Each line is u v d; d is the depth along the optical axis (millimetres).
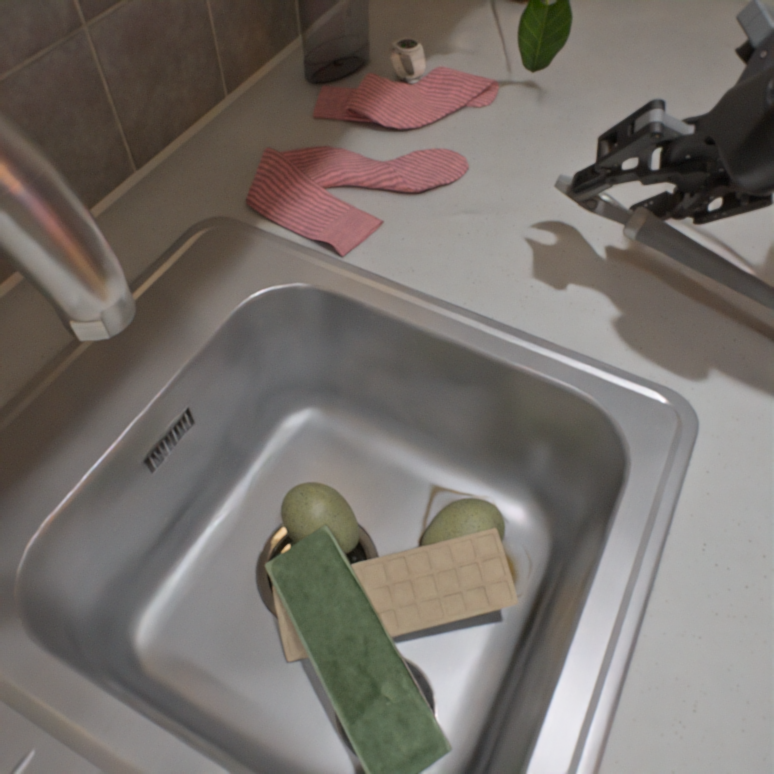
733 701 387
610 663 395
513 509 639
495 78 770
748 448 486
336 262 586
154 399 501
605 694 385
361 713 505
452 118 722
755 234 621
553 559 603
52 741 373
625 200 647
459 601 547
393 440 675
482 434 612
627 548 438
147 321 545
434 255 598
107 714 376
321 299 578
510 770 389
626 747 372
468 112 729
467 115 725
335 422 691
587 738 372
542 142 699
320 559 558
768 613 417
